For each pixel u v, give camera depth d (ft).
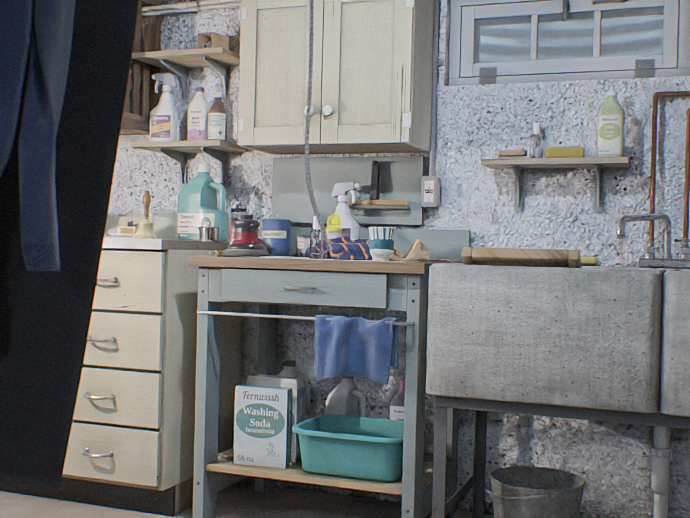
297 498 10.511
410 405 8.522
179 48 11.510
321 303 8.775
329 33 9.776
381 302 8.555
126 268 9.582
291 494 10.675
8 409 3.928
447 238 10.146
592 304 7.562
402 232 10.335
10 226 3.939
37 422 3.959
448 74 10.433
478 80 10.322
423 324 8.641
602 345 7.533
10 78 3.389
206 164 10.861
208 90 11.354
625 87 9.553
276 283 8.948
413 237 10.288
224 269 9.157
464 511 10.159
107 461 9.664
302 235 10.333
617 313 7.490
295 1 9.921
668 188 9.427
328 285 8.749
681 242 9.392
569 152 9.386
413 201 10.303
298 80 9.935
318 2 9.822
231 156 11.259
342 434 8.804
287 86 9.982
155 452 9.450
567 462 9.773
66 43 3.651
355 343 8.584
